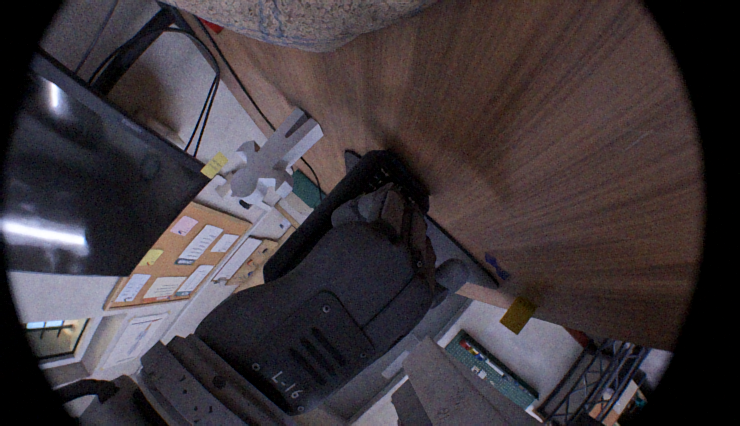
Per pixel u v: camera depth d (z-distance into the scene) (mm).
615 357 358
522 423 172
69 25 254
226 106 759
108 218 399
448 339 2374
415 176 233
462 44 88
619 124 59
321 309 102
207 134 774
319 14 68
